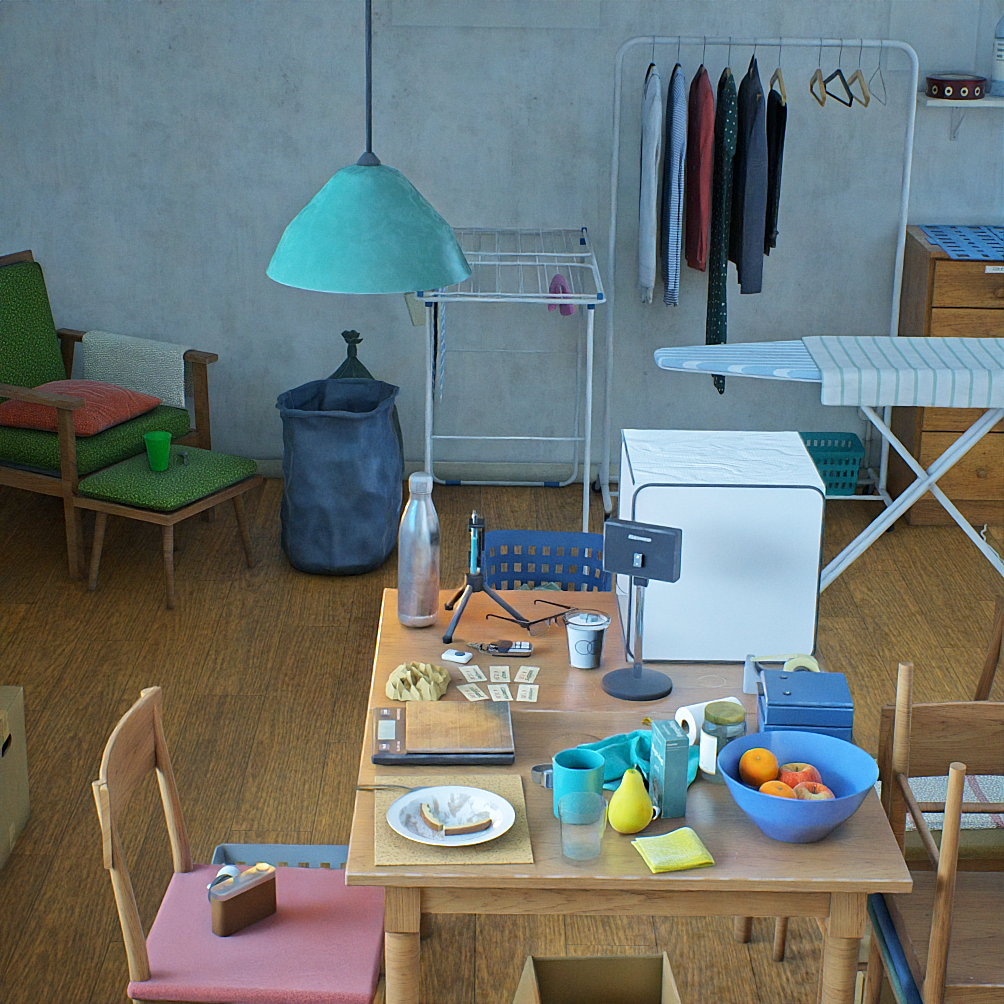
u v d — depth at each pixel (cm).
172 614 607.5
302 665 572.3
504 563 654.4
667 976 386.2
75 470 624.0
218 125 697.9
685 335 721.3
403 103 696.1
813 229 710.1
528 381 726.0
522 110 697.0
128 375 684.6
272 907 350.0
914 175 704.6
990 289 669.2
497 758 339.3
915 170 704.1
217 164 702.0
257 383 725.6
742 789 311.1
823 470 702.9
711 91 645.8
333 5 686.1
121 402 651.5
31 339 680.4
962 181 705.3
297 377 725.0
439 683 367.5
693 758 340.7
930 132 700.2
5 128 697.8
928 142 701.2
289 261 327.8
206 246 710.6
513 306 717.7
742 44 658.5
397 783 332.8
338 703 548.0
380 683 372.2
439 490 725.2
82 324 718.7
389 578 639.6
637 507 374.3
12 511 695.3
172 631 594.7
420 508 391.1
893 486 725.7
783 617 381.0
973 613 619.4
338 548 634.1
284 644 586.7
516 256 712.3
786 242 711.4
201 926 346.4
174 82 693.5
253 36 689.0
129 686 556.4
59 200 705.4
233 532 678.6
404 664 375.3
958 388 538.0
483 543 393.8
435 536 392.8
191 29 688.2
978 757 359.3
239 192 704.9
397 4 686.1
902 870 308.3
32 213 706.7
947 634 602.7
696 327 720.4
